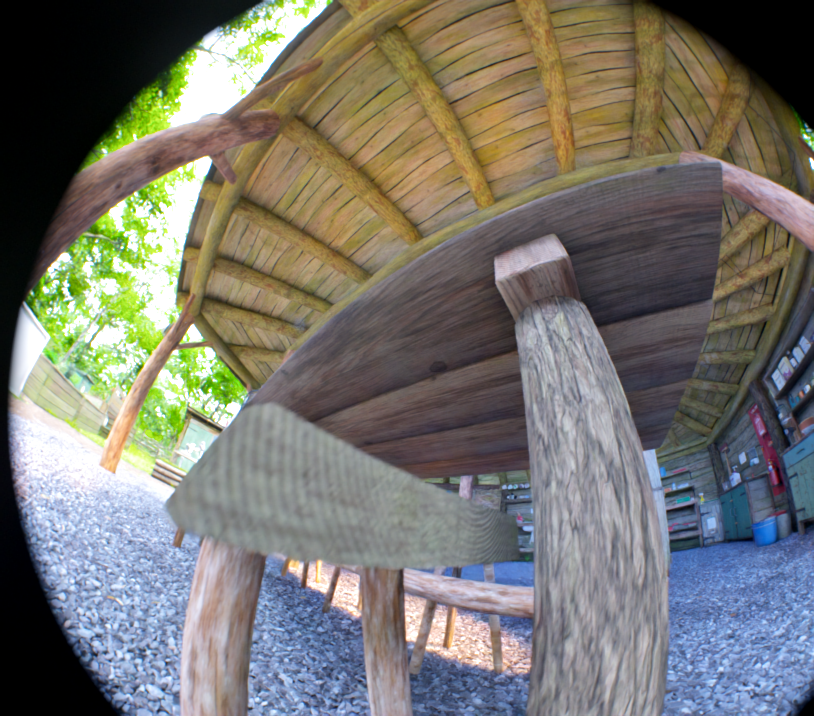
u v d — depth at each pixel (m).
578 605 0.094
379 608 0.203
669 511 3.541
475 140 1.093
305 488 0.068
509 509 5.886
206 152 0.321
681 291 0.234
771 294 1.049
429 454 0.871
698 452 3.431
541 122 0.910
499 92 0.729
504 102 0.798
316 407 0.635
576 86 0.584
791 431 0.980
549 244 0.206
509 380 0.467
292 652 0.372
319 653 0.418
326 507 0.073
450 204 1.620
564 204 0.188
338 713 0.214
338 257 1.869
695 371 2.635
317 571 1.158
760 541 1.078
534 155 1.174
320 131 0.849
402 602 0.223
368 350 0.422
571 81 0.557
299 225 1.560
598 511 0.115
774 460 1.434
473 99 0.789
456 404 0.560
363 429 0.734
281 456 0.063
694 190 0.119
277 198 1.244
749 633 0.207
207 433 5.353
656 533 0.103
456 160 1.134
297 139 0.760
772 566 0.531
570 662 0.078
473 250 0.253
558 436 0.154
